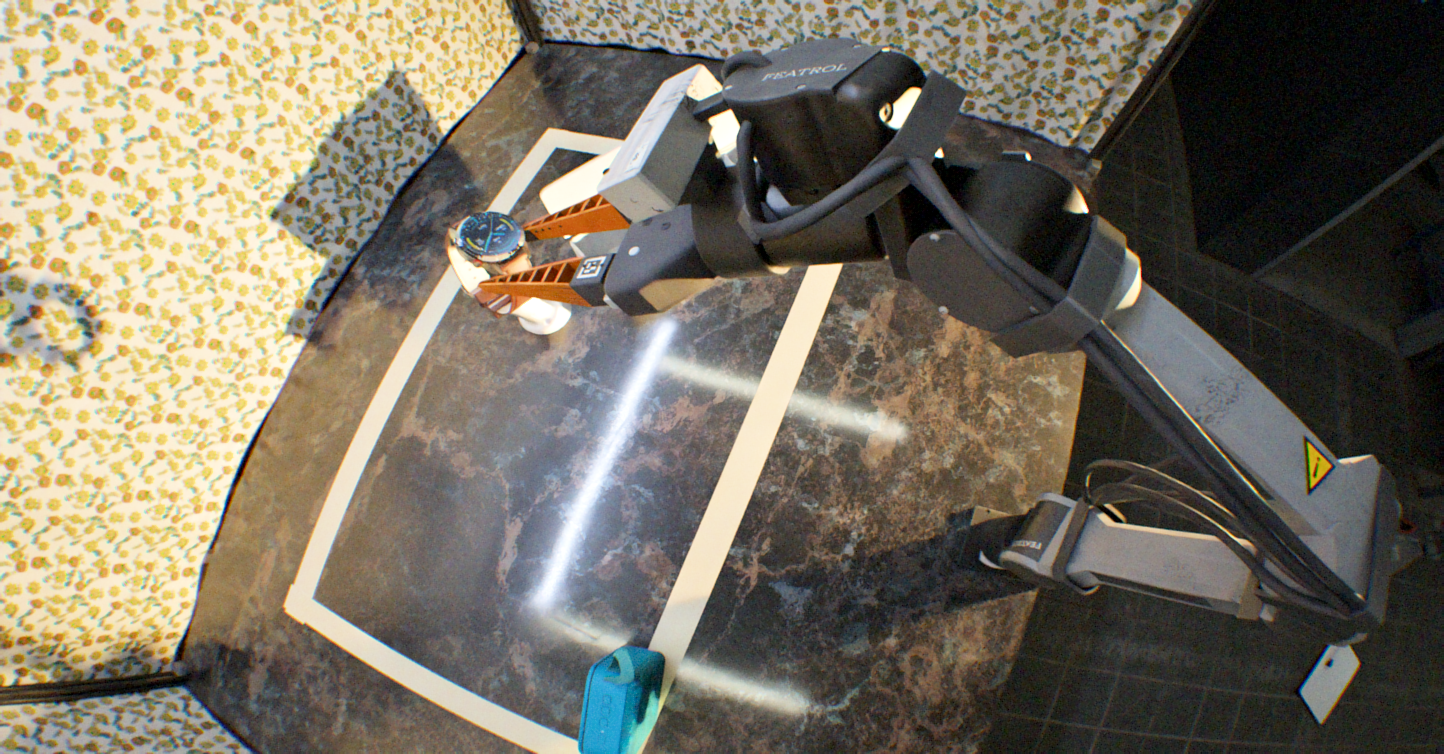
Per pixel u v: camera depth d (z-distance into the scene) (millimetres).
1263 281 1514
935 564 578
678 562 584
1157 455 1315
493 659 543
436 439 634
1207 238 1494
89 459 376
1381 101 726
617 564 583
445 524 597
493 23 789
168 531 499
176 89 353
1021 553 447
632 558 586
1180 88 1796
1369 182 936
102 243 338
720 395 650
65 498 342
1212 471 153
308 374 669
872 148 177
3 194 211
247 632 536
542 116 824
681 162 212
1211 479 152
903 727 514
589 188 597
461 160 796
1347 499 161
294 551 580
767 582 575
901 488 609
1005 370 656
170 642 502
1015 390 647
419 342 681
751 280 702
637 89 839
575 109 827
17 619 262
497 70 856
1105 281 163
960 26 658
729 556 586
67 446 345
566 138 802
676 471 619
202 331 504
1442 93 589
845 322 680
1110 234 173
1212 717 1044
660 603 568
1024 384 649
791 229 186
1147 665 1118
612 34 867
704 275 271
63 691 295
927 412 639
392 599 564
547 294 309
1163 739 1038
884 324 679
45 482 316
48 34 188
